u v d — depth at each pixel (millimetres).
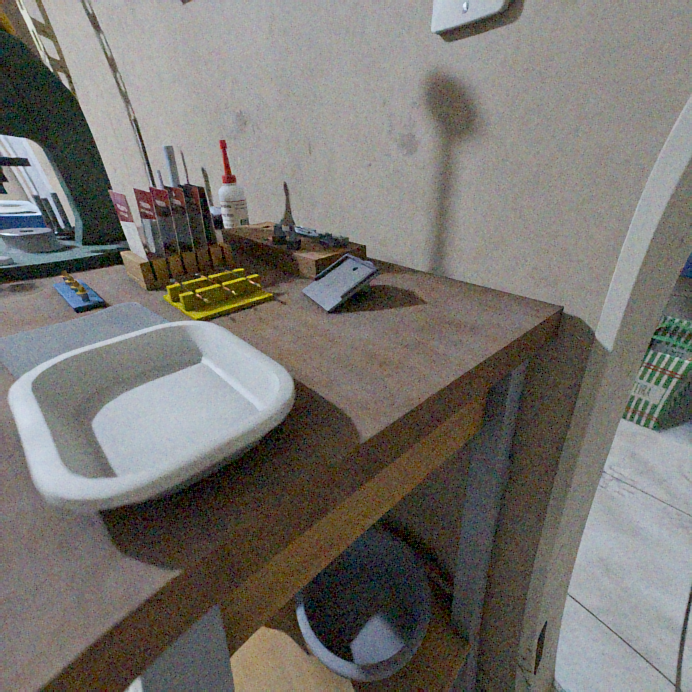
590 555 1035
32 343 354
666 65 315
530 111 375
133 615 164
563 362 431
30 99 551
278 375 250
